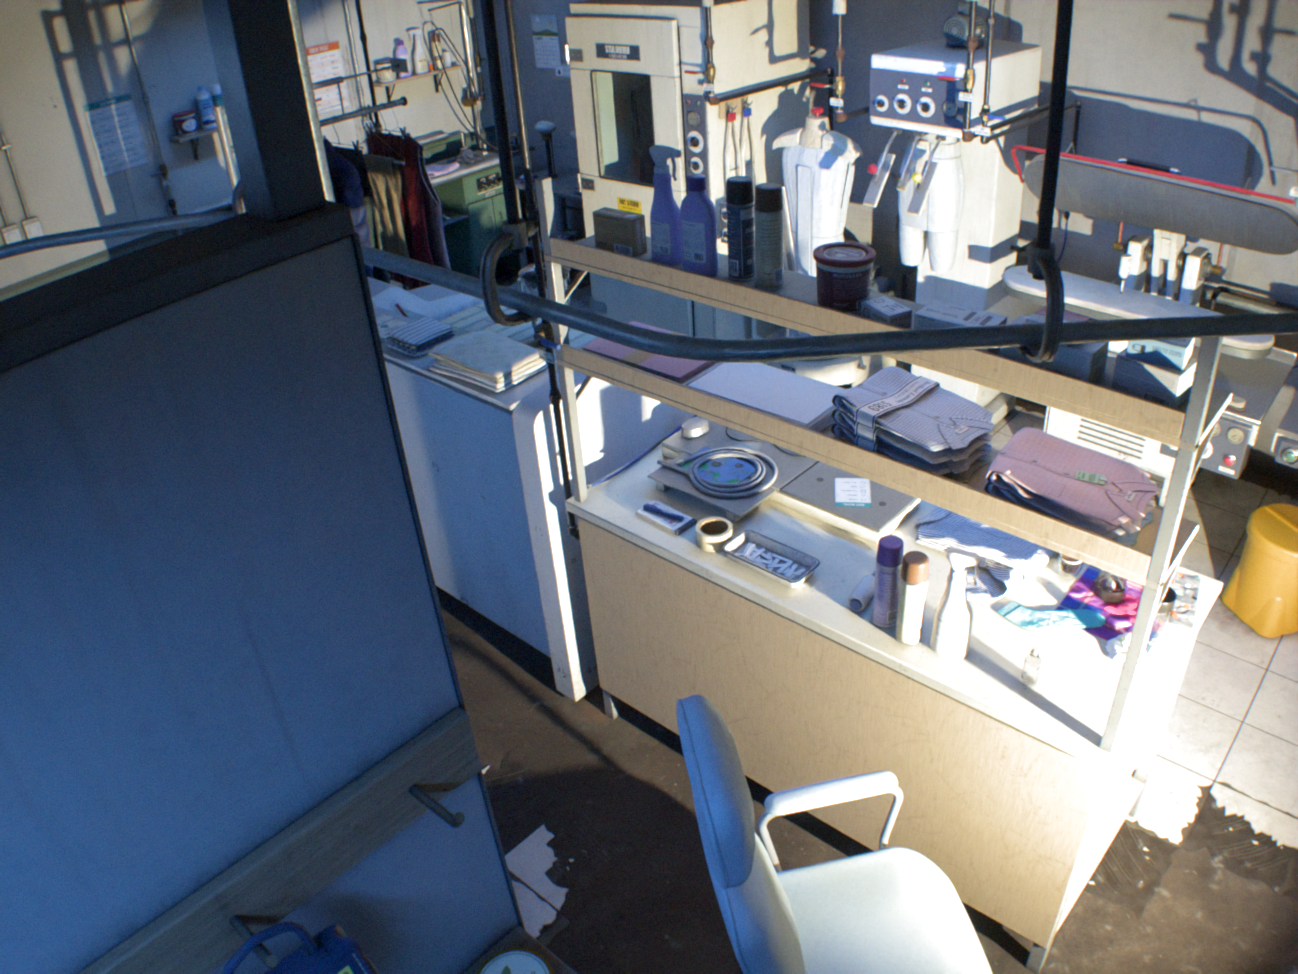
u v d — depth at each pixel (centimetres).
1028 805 227.9
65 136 484.7
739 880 166.5
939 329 143.2
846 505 279.8
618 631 316.3
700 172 467.3
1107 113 427.8
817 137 449.2
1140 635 186.5
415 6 618.5
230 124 65.3
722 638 280.4
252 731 77.9
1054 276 134.5
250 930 78.1
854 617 247.4
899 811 261.8
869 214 541.8
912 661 232.8
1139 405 166.4
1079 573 256.2
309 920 89.4
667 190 236.3
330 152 374.8
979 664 230.3
